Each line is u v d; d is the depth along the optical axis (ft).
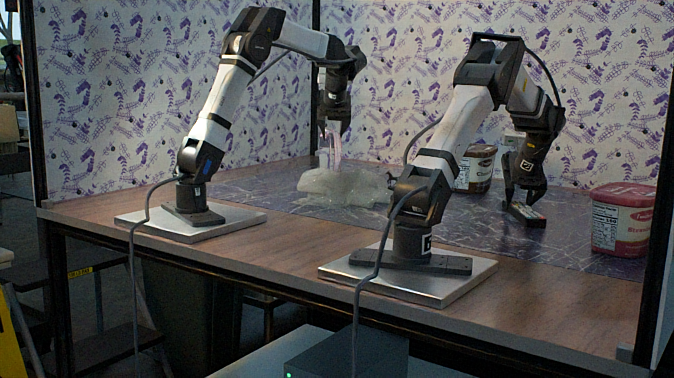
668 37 5.311
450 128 3.567
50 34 4.680
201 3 5.816
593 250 4.036
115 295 10.626
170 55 5.613
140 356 8.550
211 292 7.687
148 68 5.440
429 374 6.723
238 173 6.292
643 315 2.496
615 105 5.628
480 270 3.440
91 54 4.978
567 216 4.910
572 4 5.683
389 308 3.157
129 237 4.042
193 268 3.967
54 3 4.671
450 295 3.102
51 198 4.879
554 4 5.767
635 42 5.455
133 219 4.274
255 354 7.061
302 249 3.925
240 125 6.472
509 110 4.350
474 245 4.092
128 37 5.232
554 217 4.869
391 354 6.118
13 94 6.745
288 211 4.835
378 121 6.994
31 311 8.208
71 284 11.062
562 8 5.735
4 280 6.591
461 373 6.762
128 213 4.425
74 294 10.621
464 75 3.776
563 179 5.989
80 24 4.865
